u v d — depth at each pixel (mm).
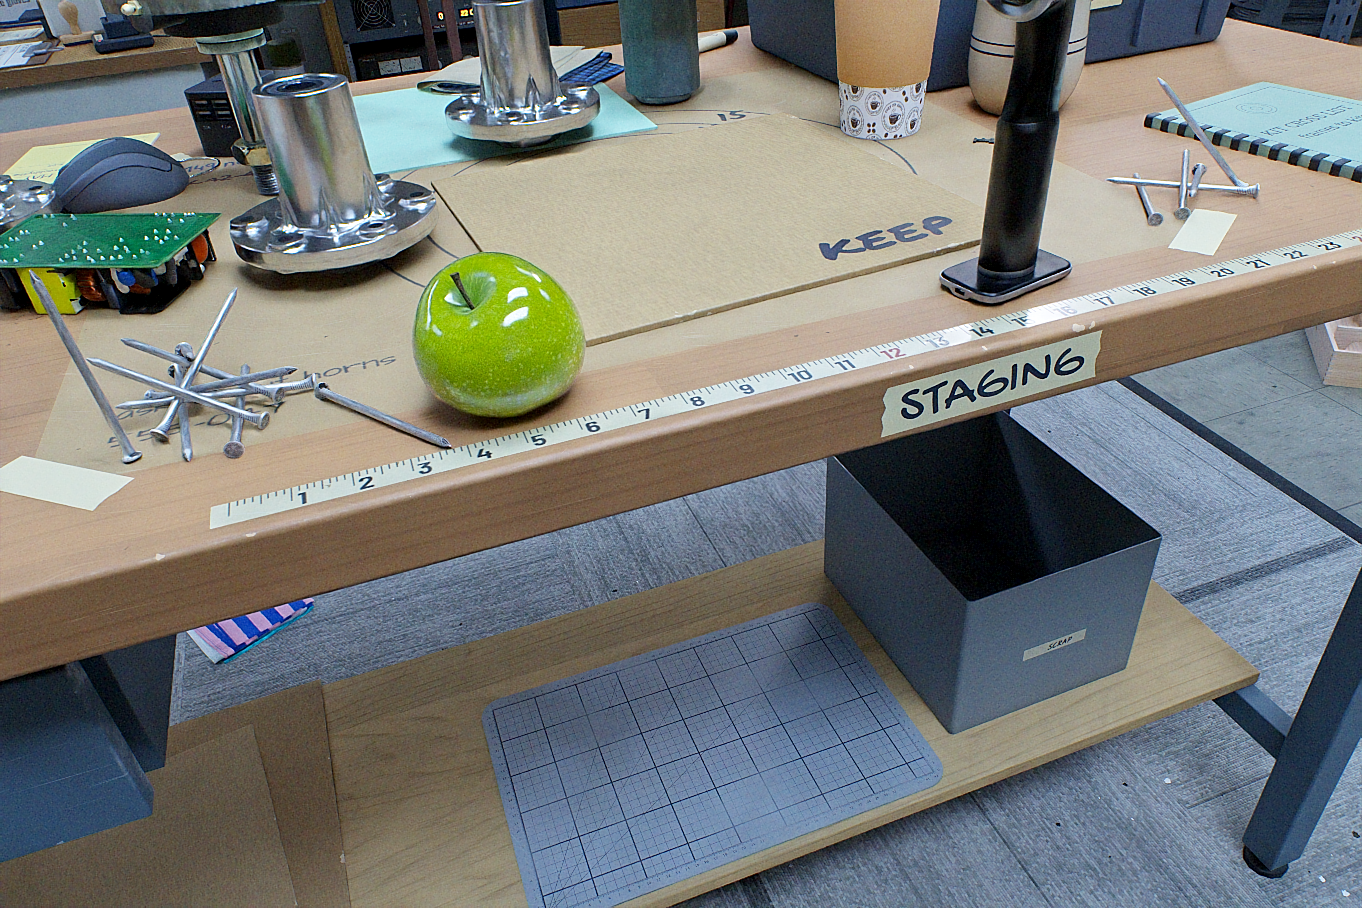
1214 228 587
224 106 802
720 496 1823
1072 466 1141
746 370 483
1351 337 2006
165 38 1904
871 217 622
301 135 561
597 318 529
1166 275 541
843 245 588
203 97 797
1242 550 1618
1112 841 1204
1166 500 1736
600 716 1130
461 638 1559
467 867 985
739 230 618
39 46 1845
